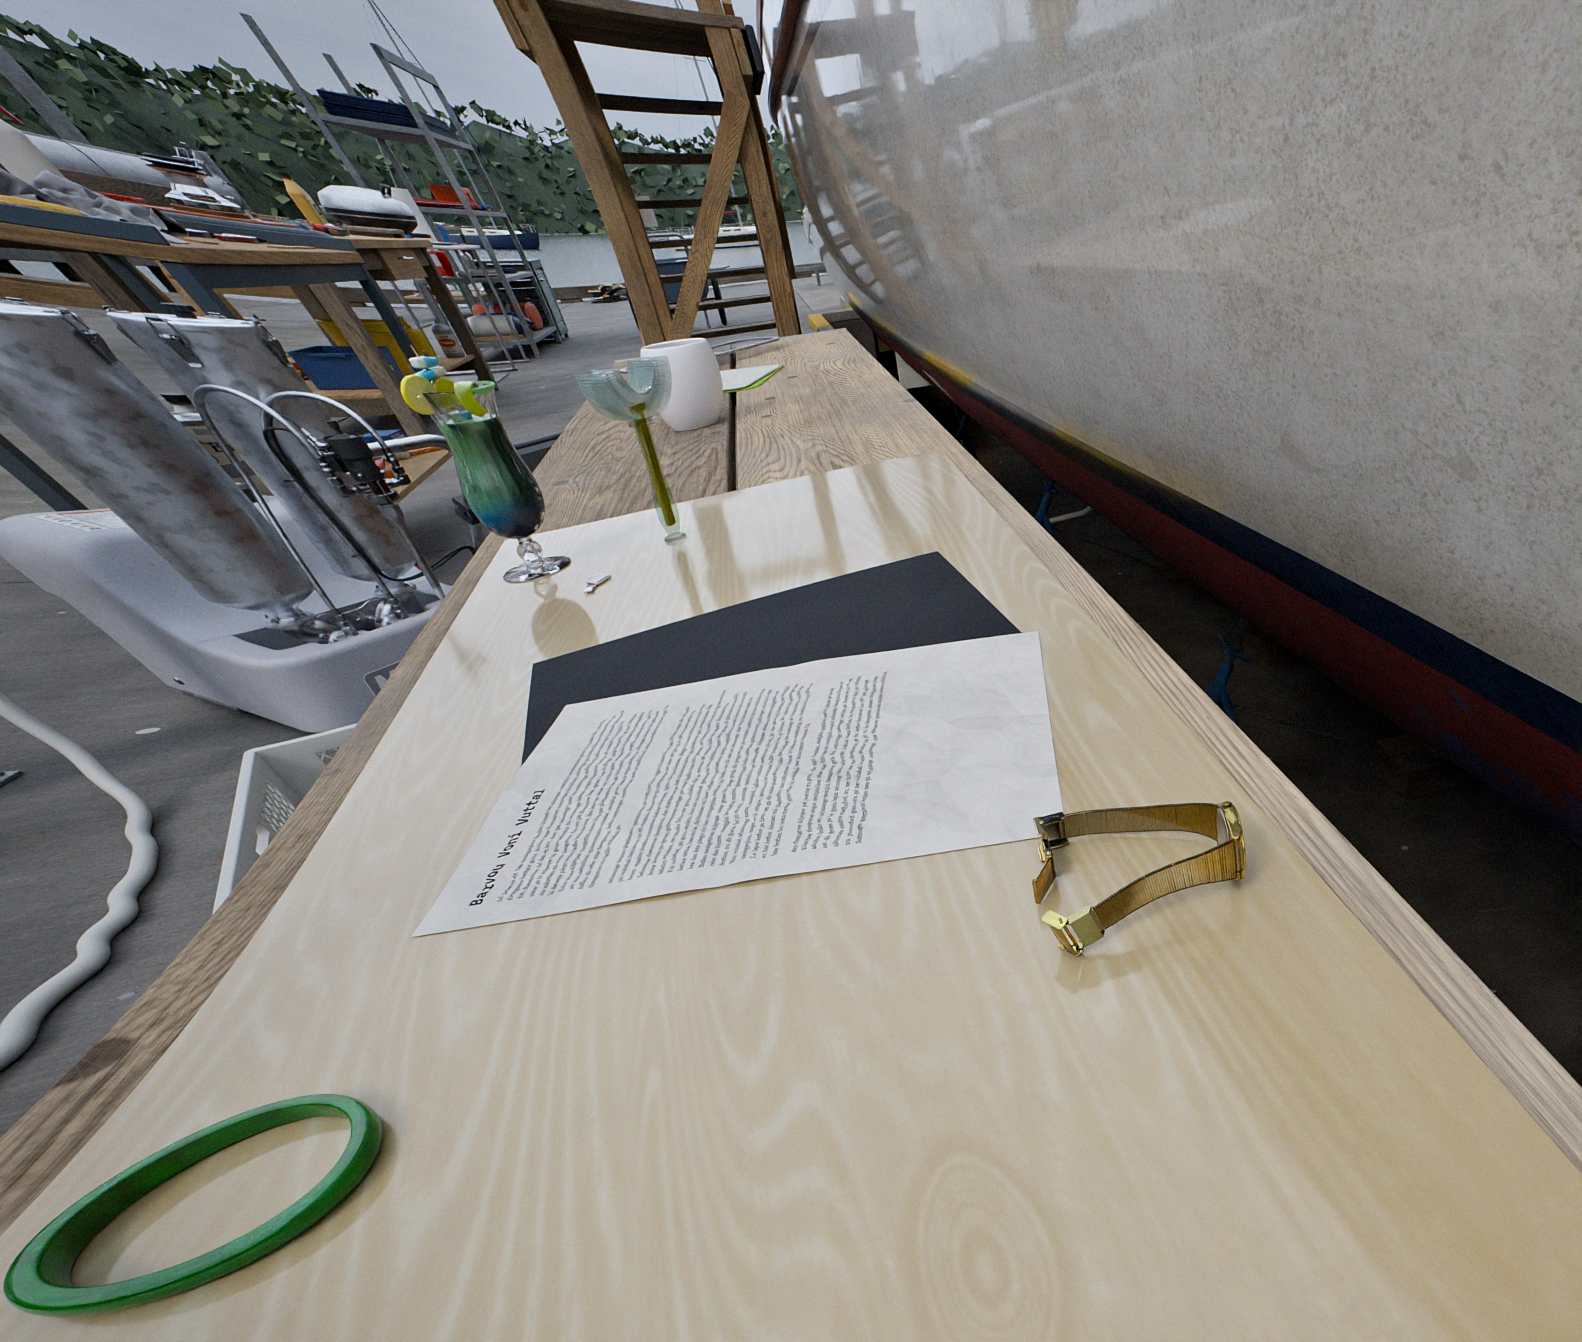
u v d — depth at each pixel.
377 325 4.063
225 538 1.476
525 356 6.015
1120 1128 0.289
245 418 1.478
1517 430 0.728
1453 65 0.557
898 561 0.657
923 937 0.352
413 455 2.680
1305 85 0.672
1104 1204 0.267
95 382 1.344
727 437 1.035
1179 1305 0.243
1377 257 0.725
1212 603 5.874
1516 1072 0.314
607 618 0.593
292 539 1.736
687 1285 0.235
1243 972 0.344
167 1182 0.250
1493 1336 0.238
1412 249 0.688
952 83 1.250
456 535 2.723
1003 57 1.065
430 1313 0.221
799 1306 0.234
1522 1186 0.275
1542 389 0.678
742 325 5.597
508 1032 0.301
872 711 0.483
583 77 3.499
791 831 0.399
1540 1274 0.252
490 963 0.328
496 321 6.004
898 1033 0.314
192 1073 0.281
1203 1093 0.301
